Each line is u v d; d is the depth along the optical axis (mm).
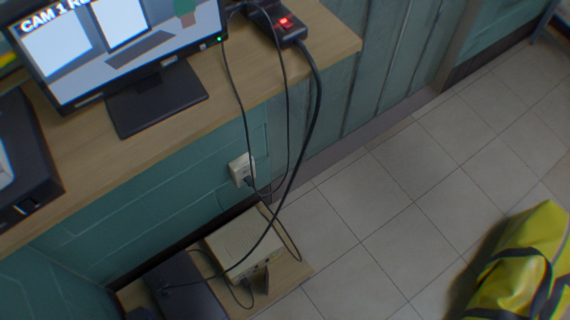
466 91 1978
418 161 1784
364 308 1488
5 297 630
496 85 2005
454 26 1622
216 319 1210
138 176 966
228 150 1139
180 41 431
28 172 392
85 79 395
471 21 1527
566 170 1775
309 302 1498
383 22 1656
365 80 1992
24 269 780
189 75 500
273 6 520
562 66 2100
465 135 1854
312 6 574
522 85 2014
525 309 1216
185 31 423
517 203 1693
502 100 1960
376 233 1627
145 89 484
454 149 1817
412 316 1473
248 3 455
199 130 474
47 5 304
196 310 1221
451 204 1689
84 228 980
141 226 1159
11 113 428
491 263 1436
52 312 794
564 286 1243
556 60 2120
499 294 1255
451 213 1670
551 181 1746
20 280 732
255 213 1386
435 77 1908
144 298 1355
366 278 1542
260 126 1147
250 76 510
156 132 470
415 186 1727
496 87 1999
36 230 414
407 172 1758
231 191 1353
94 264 1151
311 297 1506
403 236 1622
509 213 1671
